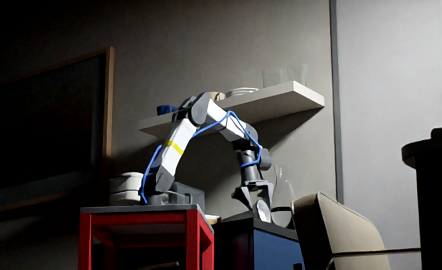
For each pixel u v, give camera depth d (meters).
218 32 3.893
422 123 3.252
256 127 3.664
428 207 1.796
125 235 3.013
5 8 4.760
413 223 3.183
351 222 2.604
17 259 4.273
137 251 3.262
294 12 3.689
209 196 3.718
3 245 4.350
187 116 3.038
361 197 3.322
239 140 3.233
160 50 4.061
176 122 3.053
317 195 2.432
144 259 3.236
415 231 3.172
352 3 3.540
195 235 2.680
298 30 3.656
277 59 3.682
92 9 4.378
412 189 3.215
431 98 3.255
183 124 3.025
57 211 4.196
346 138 3.415
